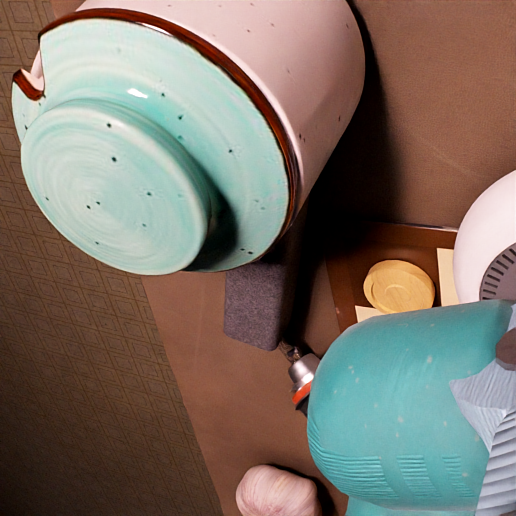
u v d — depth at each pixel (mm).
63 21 231
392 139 311
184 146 230
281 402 469
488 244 285
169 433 2162
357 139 318
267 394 469
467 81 281
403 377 65
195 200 230
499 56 269
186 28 223
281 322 379
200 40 221
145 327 1844
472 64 275
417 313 71
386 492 68
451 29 269
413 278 345
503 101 280
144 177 228
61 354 2097
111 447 2377
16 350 2190
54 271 1836
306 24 248
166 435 2177
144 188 231
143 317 1819
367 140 317
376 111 305
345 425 67
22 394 2376
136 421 2190
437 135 302
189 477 2308
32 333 2083
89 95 232
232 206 247
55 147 235
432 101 292
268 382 460
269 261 345
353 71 271
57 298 1912
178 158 225
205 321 443
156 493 2487
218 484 579
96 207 245
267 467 510
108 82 231
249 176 239
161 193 230
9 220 1769
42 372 2216
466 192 314
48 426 2462
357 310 384
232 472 556
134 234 247
